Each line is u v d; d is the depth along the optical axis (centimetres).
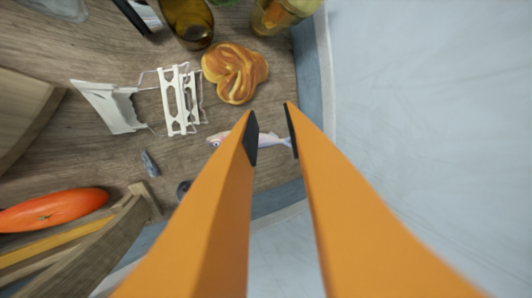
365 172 27.0
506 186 12.5
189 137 32.6
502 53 11.3
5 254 22.8
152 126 27.8
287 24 21.4
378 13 16.2
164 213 34.6
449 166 14.2
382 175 23.1
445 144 14.0
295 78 39.3
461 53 12.3
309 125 5.2
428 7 13.3
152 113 27.0
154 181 31.2
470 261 15.7
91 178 25.6
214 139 32.1
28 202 22.0
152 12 20.2
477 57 11.9
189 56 26.7
